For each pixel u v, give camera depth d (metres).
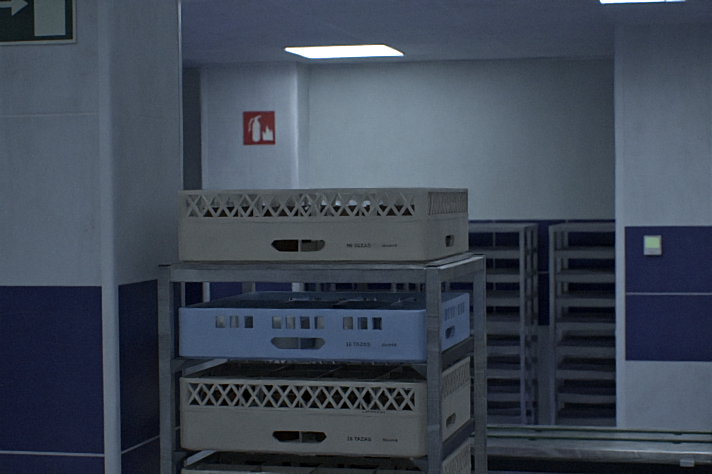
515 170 9.231
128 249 2.957
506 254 8.486
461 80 9.288
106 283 2.879
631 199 7.253
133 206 2.983
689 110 7.176
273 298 3.404
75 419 2.905
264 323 2.894
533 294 9.135
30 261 2.916
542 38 8.037
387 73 9.393
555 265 8.601
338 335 2.860
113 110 2.879
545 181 9.191
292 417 2.887
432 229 2.878
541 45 8.424
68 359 2.905
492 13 6.886
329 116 9.487
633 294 7.266
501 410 8.828
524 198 9.224
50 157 2.899
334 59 9.174
